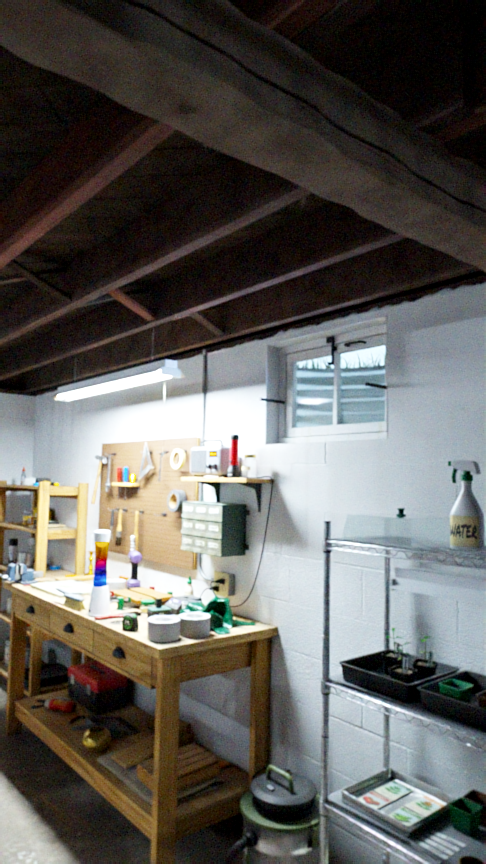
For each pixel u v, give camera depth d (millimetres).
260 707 2659
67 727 3246
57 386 5135
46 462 4901
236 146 1031
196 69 858
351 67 1324
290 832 2093
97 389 3243
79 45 798
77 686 3610
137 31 796
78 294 2466
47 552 4763
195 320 3240
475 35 1184
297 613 2607
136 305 2709
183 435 3383
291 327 2785
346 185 1158
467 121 1194
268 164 1087
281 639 2673
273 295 2762
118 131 1360
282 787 2229
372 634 2295
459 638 2021
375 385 2329
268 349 2887
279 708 2654
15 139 1636
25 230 1803
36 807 2820
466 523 1738
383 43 1249
